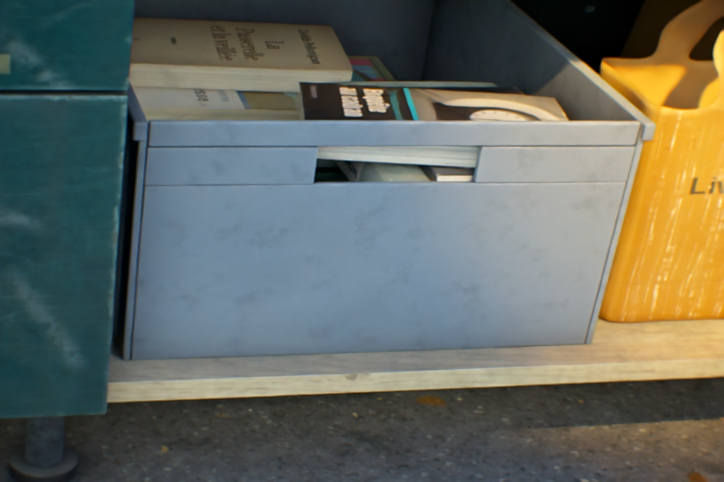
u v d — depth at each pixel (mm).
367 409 1246
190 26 1350
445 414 1250
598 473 1193
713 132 1112
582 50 1643
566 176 1066
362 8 1416
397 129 1017
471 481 1167
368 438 1207
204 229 1025
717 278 1181
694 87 1208
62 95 900
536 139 1044
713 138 1114
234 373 1066
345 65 1294
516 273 1101
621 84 1143
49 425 1092
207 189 1009
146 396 1052
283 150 1006
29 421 1093
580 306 1129
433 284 1090
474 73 1343
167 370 1061
